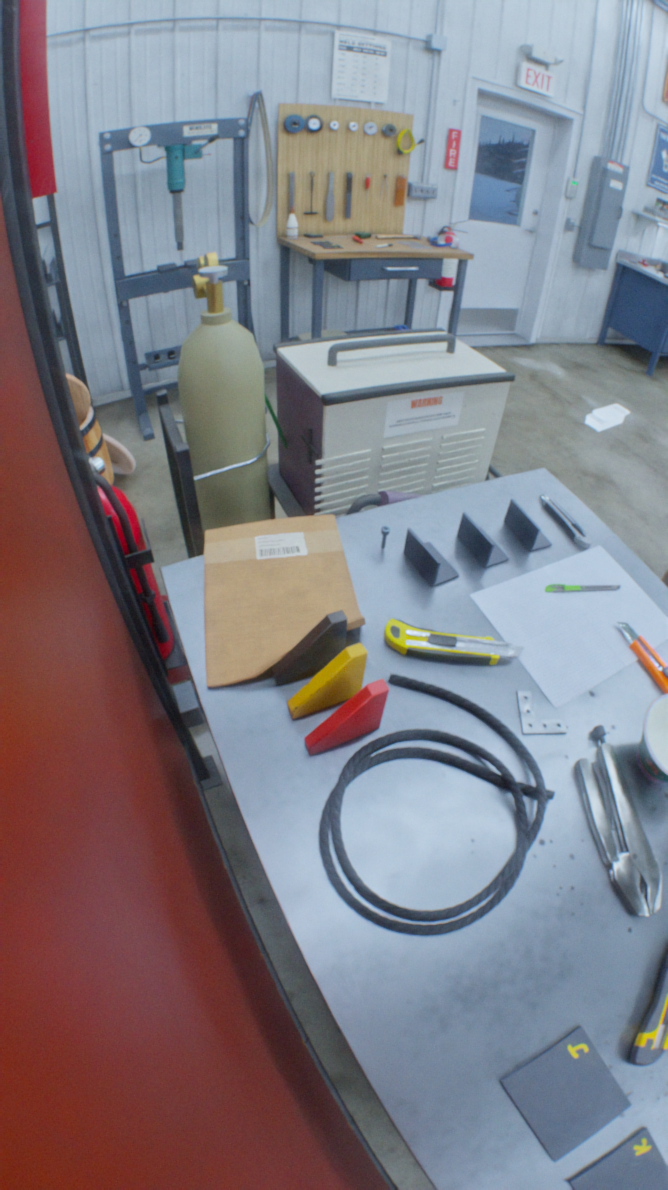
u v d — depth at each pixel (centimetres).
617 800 50.2
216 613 67.9
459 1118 28.3
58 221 192.7
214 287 81.1
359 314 314.5
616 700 61.0
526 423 285.1
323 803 51.6
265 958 81.4
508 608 71.1
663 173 289.7
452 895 44.9
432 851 48.2
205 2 128.8
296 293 286.1
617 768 53.0
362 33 167.2
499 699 61.1
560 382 336.0
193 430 98.2
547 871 46.3
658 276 320.8
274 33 155.5
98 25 117.7
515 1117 27.7
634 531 222.8
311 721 58.3
